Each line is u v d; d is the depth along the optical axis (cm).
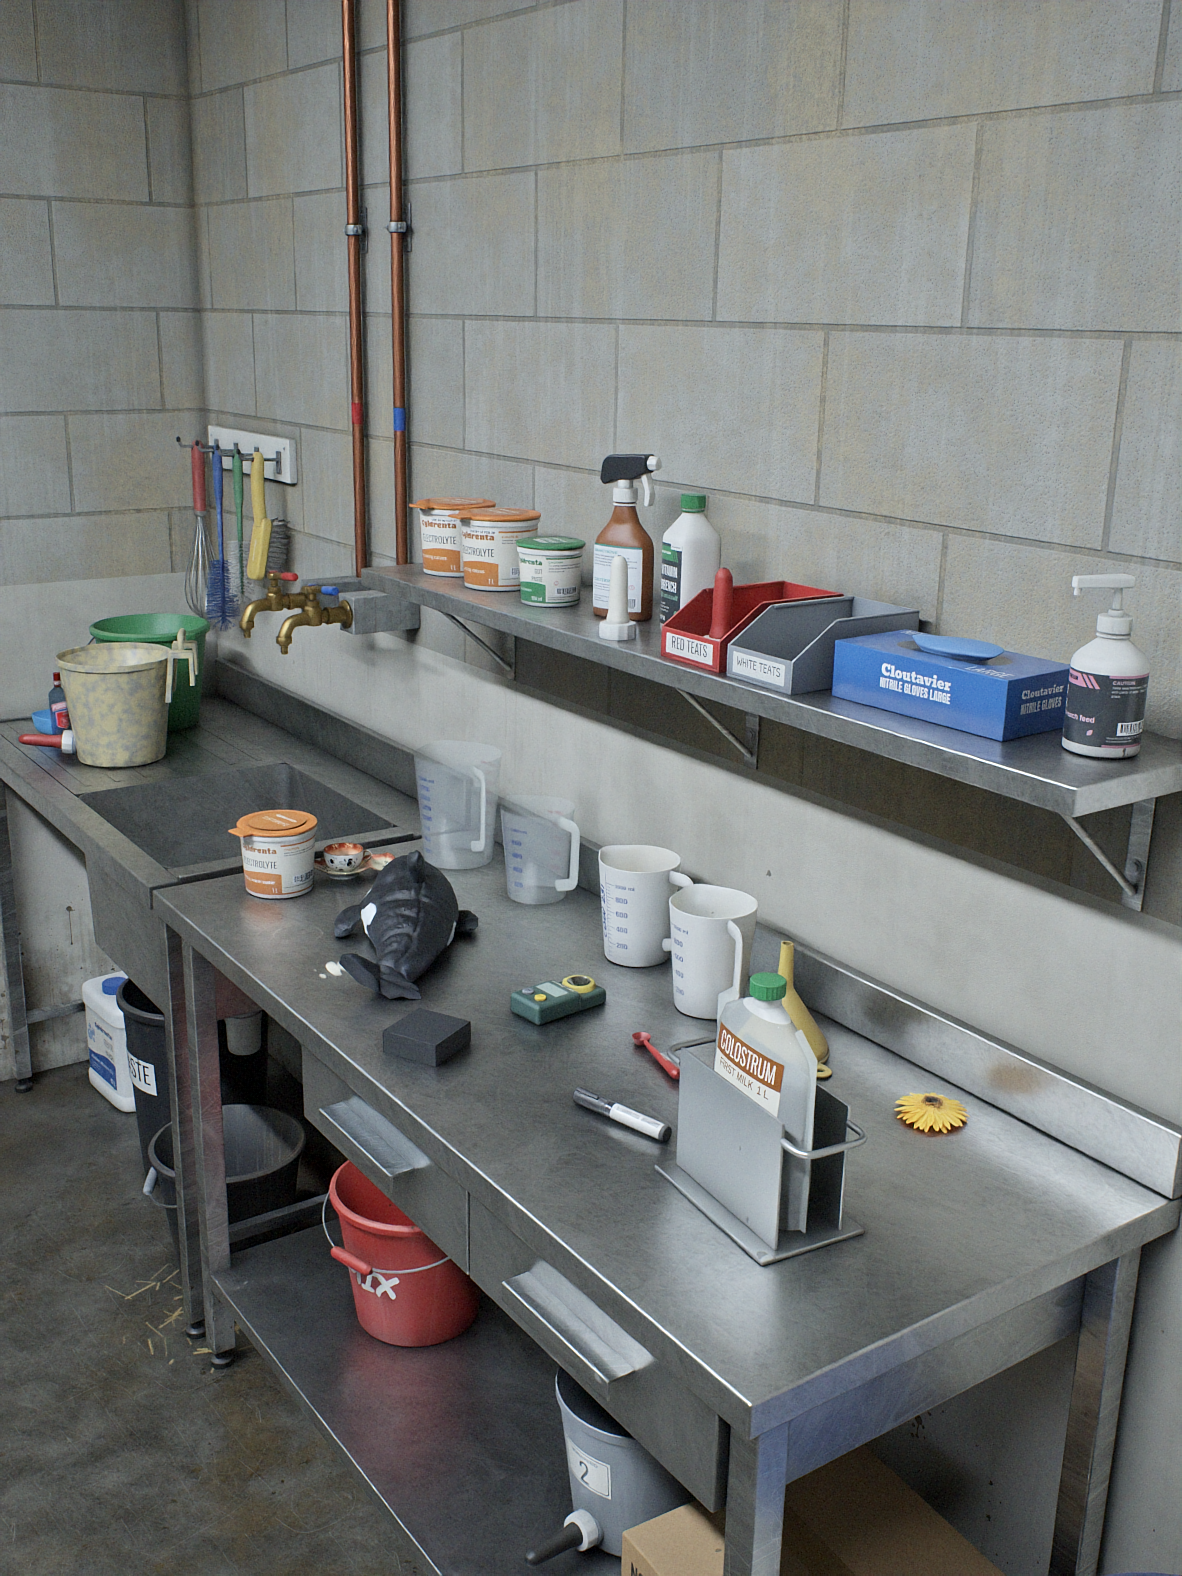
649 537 216.7
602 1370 156.4
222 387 355.9
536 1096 189.7
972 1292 153.2
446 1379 245.9
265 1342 253.9
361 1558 236.5
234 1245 296.6
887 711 171.3
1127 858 169.7
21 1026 369.2
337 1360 249.9
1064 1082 179.7
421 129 267.9
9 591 351.1
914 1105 186.8
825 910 212.4
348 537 314.6
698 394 217.9
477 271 260.1
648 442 228.9
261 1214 296.7
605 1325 160.1
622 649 200.9
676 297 218.7
